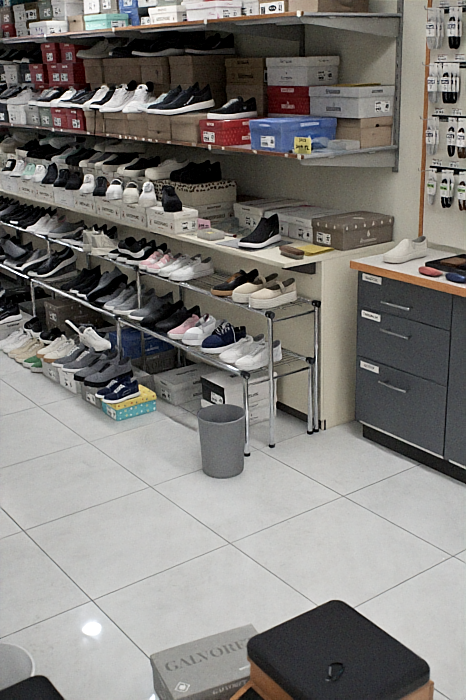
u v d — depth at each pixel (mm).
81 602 2993
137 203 4899
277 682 2061
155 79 4998
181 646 2562
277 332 4418
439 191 3974
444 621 2840
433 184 3943
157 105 4657
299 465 3955
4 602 3003
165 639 2790
